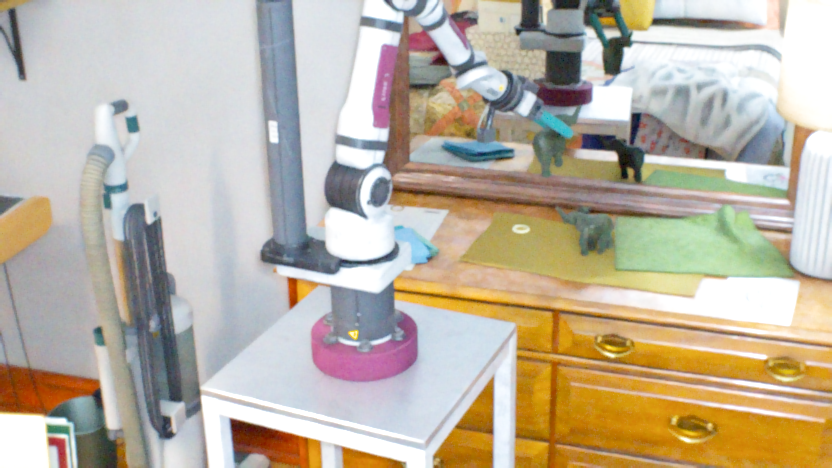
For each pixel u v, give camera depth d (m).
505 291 2.173
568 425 2.237
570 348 2.172
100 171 2.405
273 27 1.656
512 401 2.025
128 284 2.579
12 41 2.912
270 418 1.777
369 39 1.708
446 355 1.887
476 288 2.187
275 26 1.656
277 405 1.762
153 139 2.898
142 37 2.793
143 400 2.680
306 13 2.638
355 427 1.711
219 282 3.010
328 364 1.828
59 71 2.905
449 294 2.192
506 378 1.996
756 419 2.106
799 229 2.193
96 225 2.418
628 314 2.096
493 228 2.419
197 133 2.852
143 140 2.909
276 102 1.702
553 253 2.309
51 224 3.105
